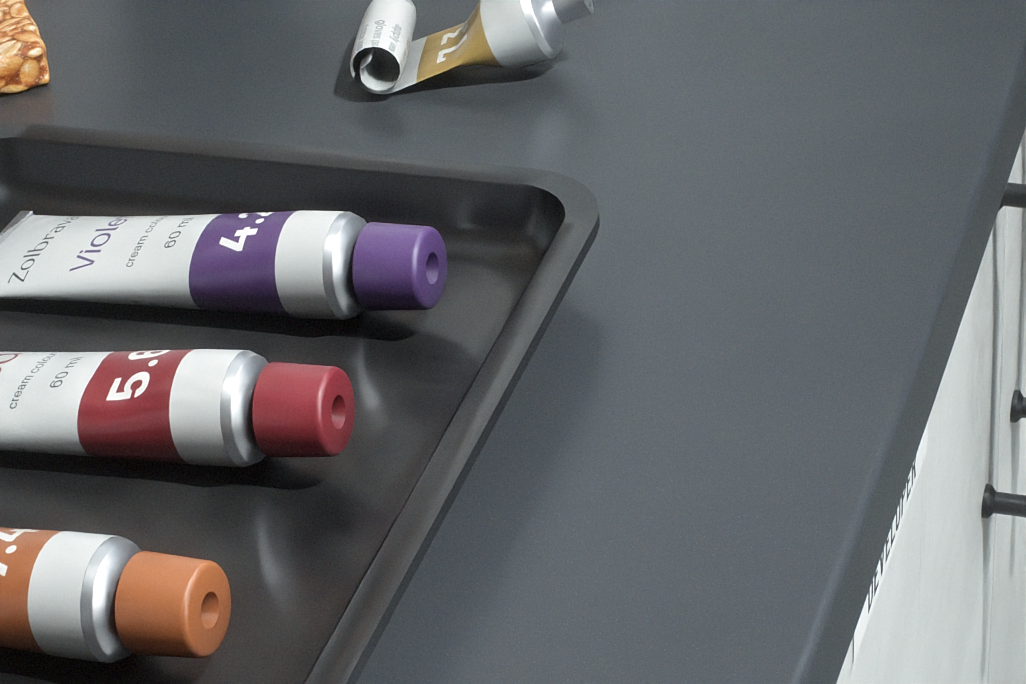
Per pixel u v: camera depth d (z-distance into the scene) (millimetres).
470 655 565
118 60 814
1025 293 970
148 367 616
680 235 700
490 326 664
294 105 779
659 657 559
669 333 662
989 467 929
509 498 610
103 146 723
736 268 685
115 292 675
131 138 725
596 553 590
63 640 552
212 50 814
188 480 619
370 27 778
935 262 679
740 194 716
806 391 636
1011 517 1014
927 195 707
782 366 646
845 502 598
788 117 749
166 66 808
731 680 551
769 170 725
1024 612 1105
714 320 665
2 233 714
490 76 784
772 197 713
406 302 652
